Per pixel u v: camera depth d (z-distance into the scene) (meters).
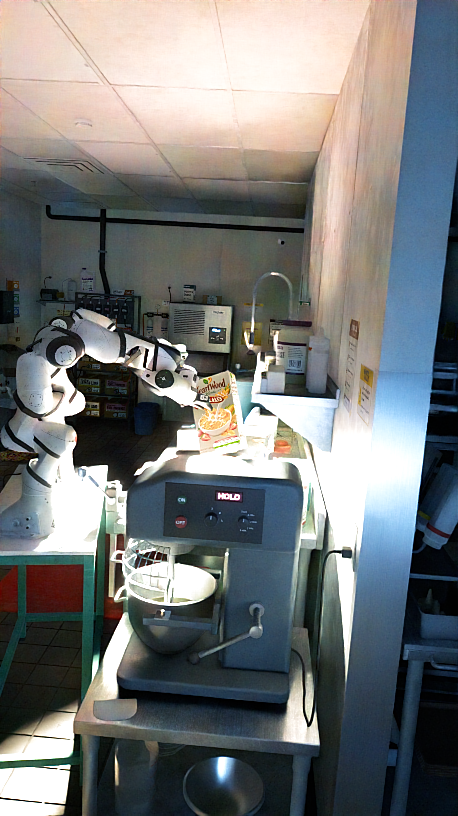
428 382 1.453
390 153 1.513
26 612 3.388
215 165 4.946
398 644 1.572
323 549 2.356
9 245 7.170
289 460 2.805
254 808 1.828
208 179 5.536
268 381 2.210
